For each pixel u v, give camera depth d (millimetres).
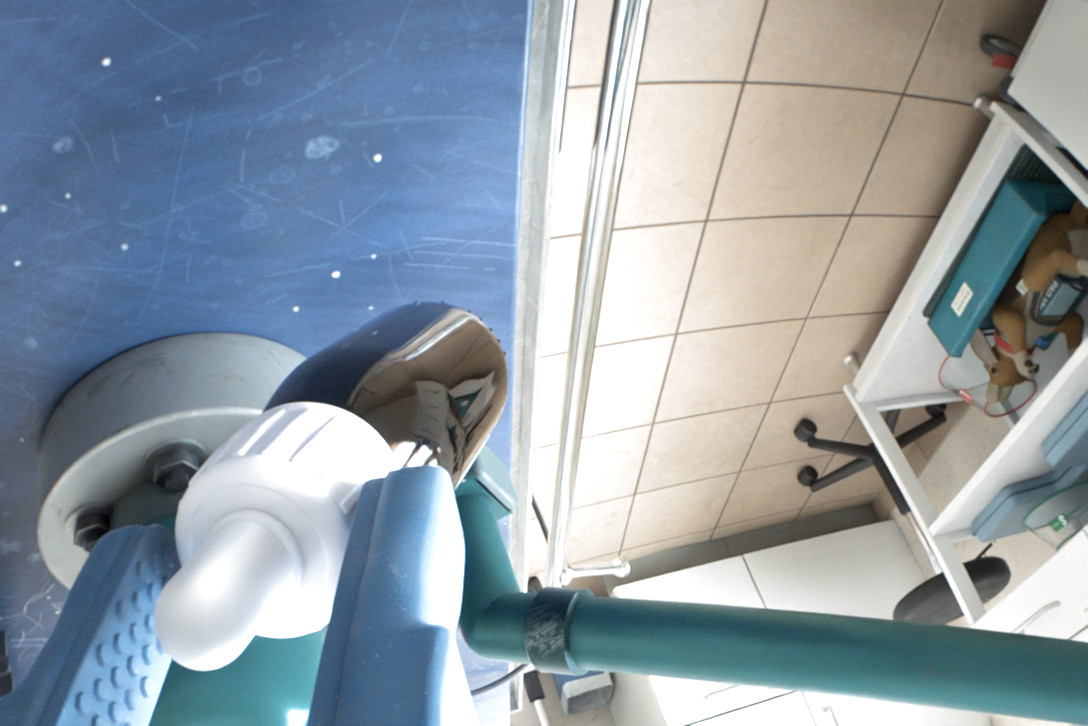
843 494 2470
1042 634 1392
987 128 1087
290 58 178
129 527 105
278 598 103
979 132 1097
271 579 100
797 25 836
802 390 1835
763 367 1701
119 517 283
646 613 273
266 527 102
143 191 202
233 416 273
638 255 1263
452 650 83
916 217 1316
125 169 189
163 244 228
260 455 100
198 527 105
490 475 305
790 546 2431
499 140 243
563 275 1259
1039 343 1345
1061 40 709
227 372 274
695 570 2368
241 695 264
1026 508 1507
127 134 177
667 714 2228
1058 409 1222
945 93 997
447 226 276
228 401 270
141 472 277
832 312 1565
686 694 2251
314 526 104
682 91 934
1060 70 749
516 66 212
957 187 1168
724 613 264
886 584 2433
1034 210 1053
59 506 270
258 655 272
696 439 1912
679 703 2241
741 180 1143
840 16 824
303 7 161
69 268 215
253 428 108
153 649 104
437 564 96
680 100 951
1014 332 1294
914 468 2308
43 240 197
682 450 1941
